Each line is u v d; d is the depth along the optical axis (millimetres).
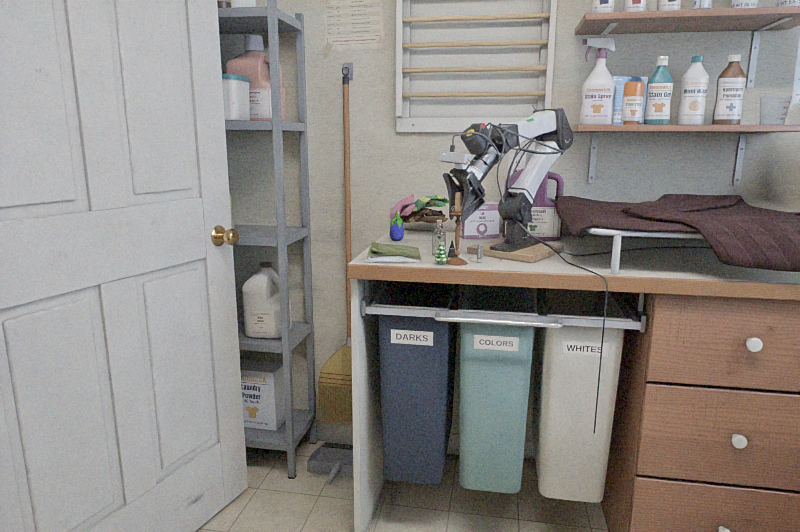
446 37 1870
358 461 1614
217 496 1816
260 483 2001
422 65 1903
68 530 1344
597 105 1692
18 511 1225
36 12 1162
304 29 1953
